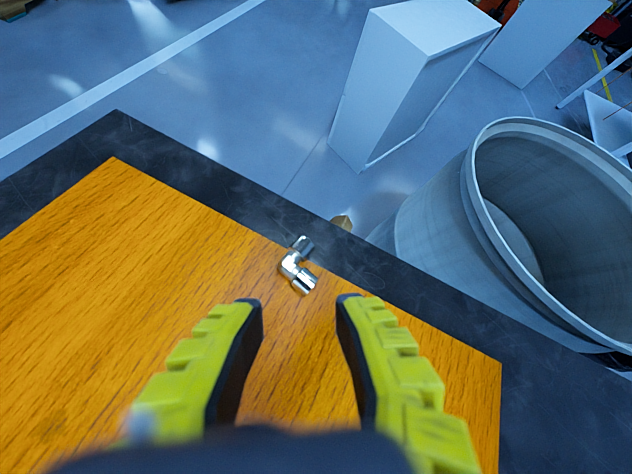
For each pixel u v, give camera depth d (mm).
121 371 135
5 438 116
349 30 2375
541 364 196
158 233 172
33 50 1436
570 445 174
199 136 1429
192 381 58
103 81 1450
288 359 156
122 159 194
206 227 182
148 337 145
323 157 1573
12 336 132
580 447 174
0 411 119
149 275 159
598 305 603
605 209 638
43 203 167
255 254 181
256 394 144
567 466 167
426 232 575
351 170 1577
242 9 2119
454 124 2066
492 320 204
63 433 121
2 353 128
